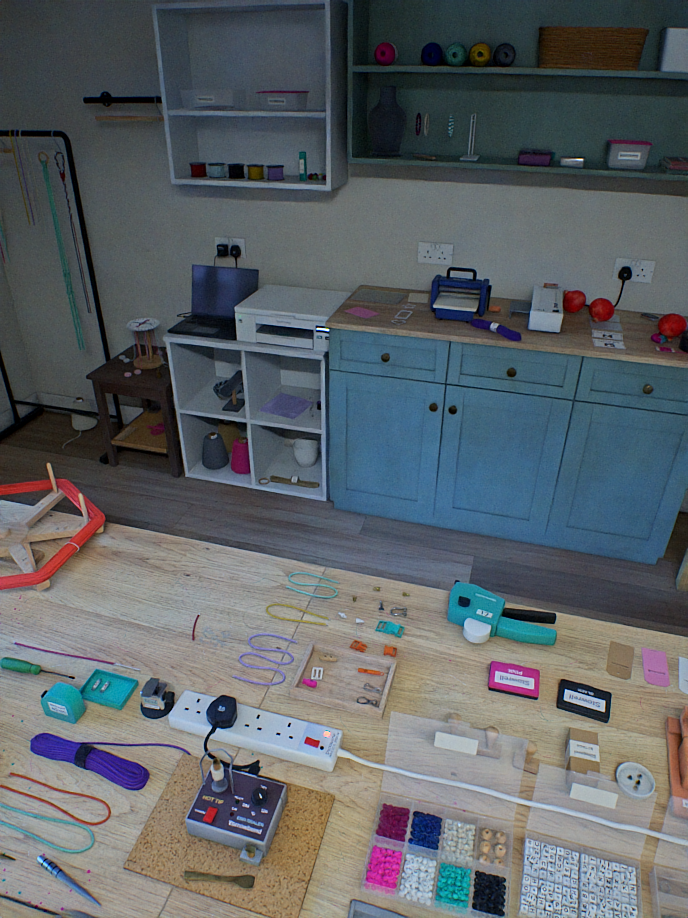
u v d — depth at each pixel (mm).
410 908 855
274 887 872
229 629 1292
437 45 2160
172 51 2407
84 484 3079
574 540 2581
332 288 2864
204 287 2892
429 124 2408
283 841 926
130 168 2845
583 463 2409
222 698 1085
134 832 941
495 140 2372
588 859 903
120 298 3207
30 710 1121
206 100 2408
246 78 2509
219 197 2799
